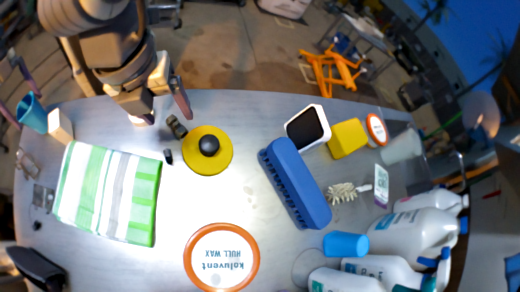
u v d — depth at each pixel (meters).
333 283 0.232
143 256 0.225
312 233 0.348
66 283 0.118
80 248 0.174
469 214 0.374
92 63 0.098
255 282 0.270
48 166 0.192
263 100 0.442
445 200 0.295
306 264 0.314
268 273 0.285
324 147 0.454
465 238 0.269
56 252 0.138
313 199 0.313
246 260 0.241
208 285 0.206
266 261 0.294
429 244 0.208
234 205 0.320
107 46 0.089
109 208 0.224
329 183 0.415
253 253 0.249
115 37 0.087
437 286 0.099
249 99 0.428
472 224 0.198
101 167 0.239
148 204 0.254
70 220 0.170
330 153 0.454
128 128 0.301
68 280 0.125
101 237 0.205
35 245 0.108
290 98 0.480
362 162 0.492
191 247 0.224
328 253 0.325
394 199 0.497
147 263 0.222
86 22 0.054
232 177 0.341
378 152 0.550
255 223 0.319
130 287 0.188
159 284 0.213
